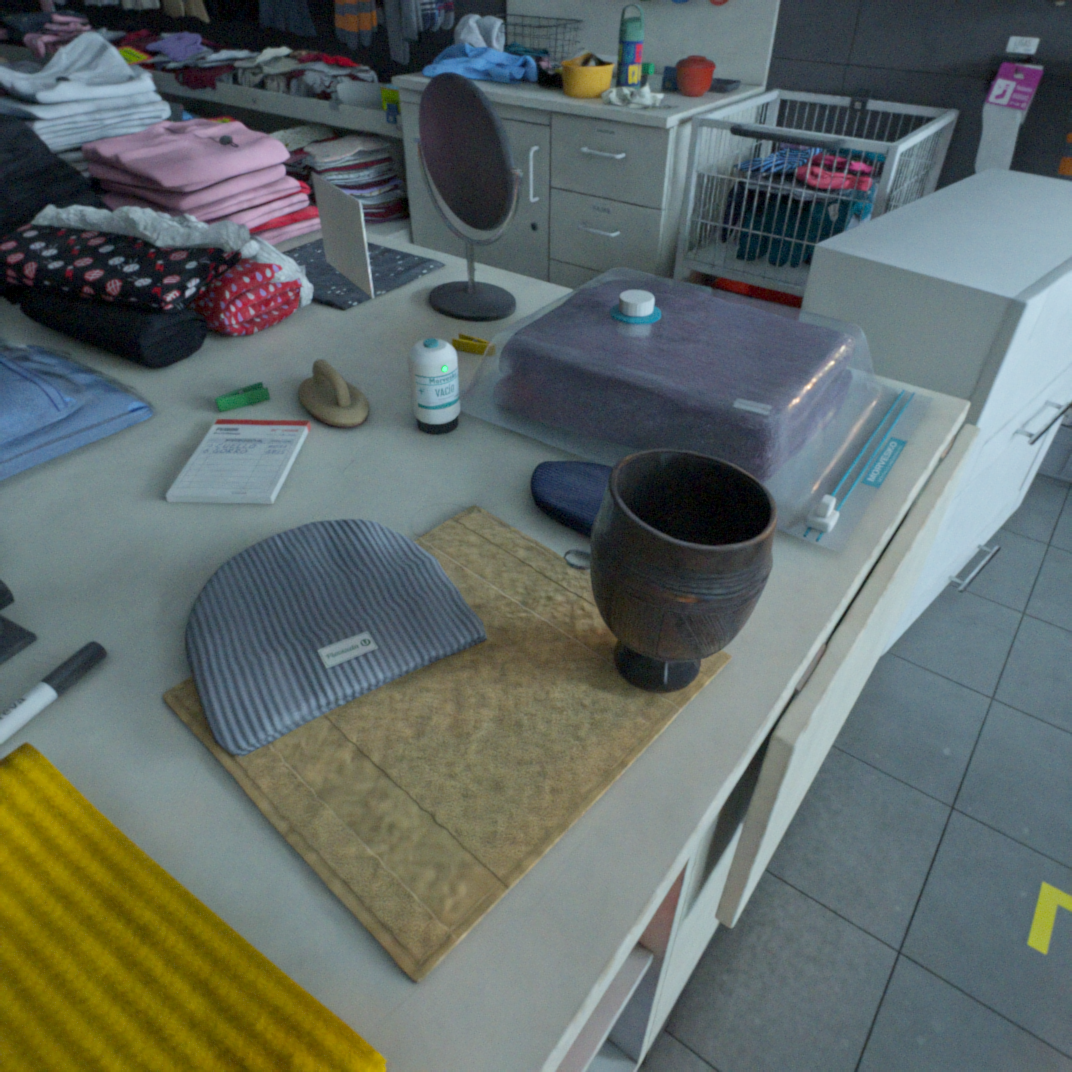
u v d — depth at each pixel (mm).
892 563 743
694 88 2148
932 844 1285
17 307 1147
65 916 423
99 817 464
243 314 1046
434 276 1255
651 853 486
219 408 907
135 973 401
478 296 1144
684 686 577
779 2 2197
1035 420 1623
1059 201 1530
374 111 2645
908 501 786
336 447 853
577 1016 415
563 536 733
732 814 767
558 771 527
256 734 530
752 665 609
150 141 1319
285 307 1103
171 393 946
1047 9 1870
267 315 1087
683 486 570
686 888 704
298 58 3045
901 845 1283
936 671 1579
